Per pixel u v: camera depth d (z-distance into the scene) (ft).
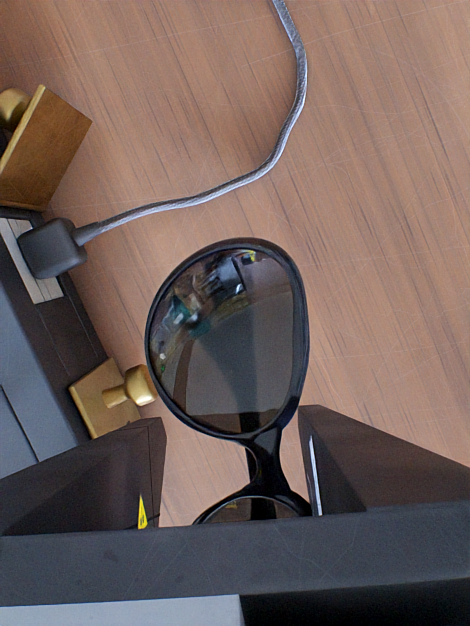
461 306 1.087
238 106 1.060
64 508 0.241
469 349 1.098
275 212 1.084
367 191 1.067
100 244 1.114
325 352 1.117
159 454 0.468
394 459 0.245
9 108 0.899
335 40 1.031
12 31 1.065
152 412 1.157
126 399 0.991
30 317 0.876
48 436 0.857
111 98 1.072
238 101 1.058
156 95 1.066
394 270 1.086
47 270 0.952
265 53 1.043
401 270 1.085
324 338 1.113
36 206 1.041
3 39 1.068
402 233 1.075
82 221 1.110
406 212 1.068
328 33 1.030
